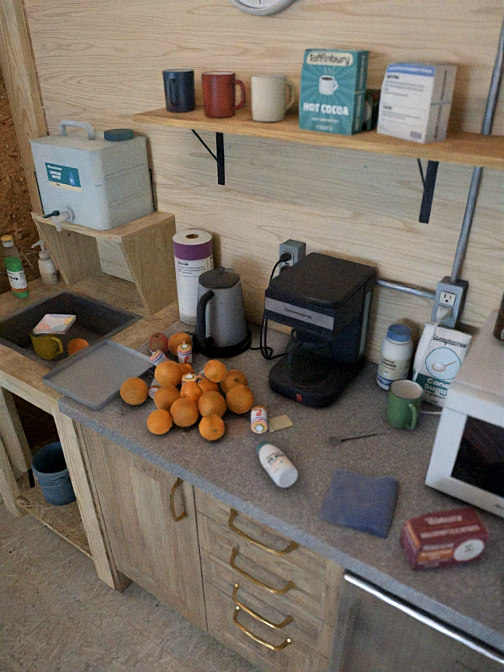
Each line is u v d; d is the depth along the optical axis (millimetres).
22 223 2067
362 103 1063
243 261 1617
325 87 1056
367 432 1254
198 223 1651
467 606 881
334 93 1050
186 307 1661
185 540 1397
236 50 1316
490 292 1229
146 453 1223
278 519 1043
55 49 1663
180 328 1673
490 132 1079
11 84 1822
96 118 1697
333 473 1140
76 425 1475
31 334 1735
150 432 1261
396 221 1282
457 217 1195
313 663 1309
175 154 1579
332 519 1034
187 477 1167
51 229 1797
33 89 1793
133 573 1714
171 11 1369
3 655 1681
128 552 1677
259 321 1692
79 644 1713
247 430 1265
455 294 1225
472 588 909
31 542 2052
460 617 873
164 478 1321
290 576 1197
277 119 1199
